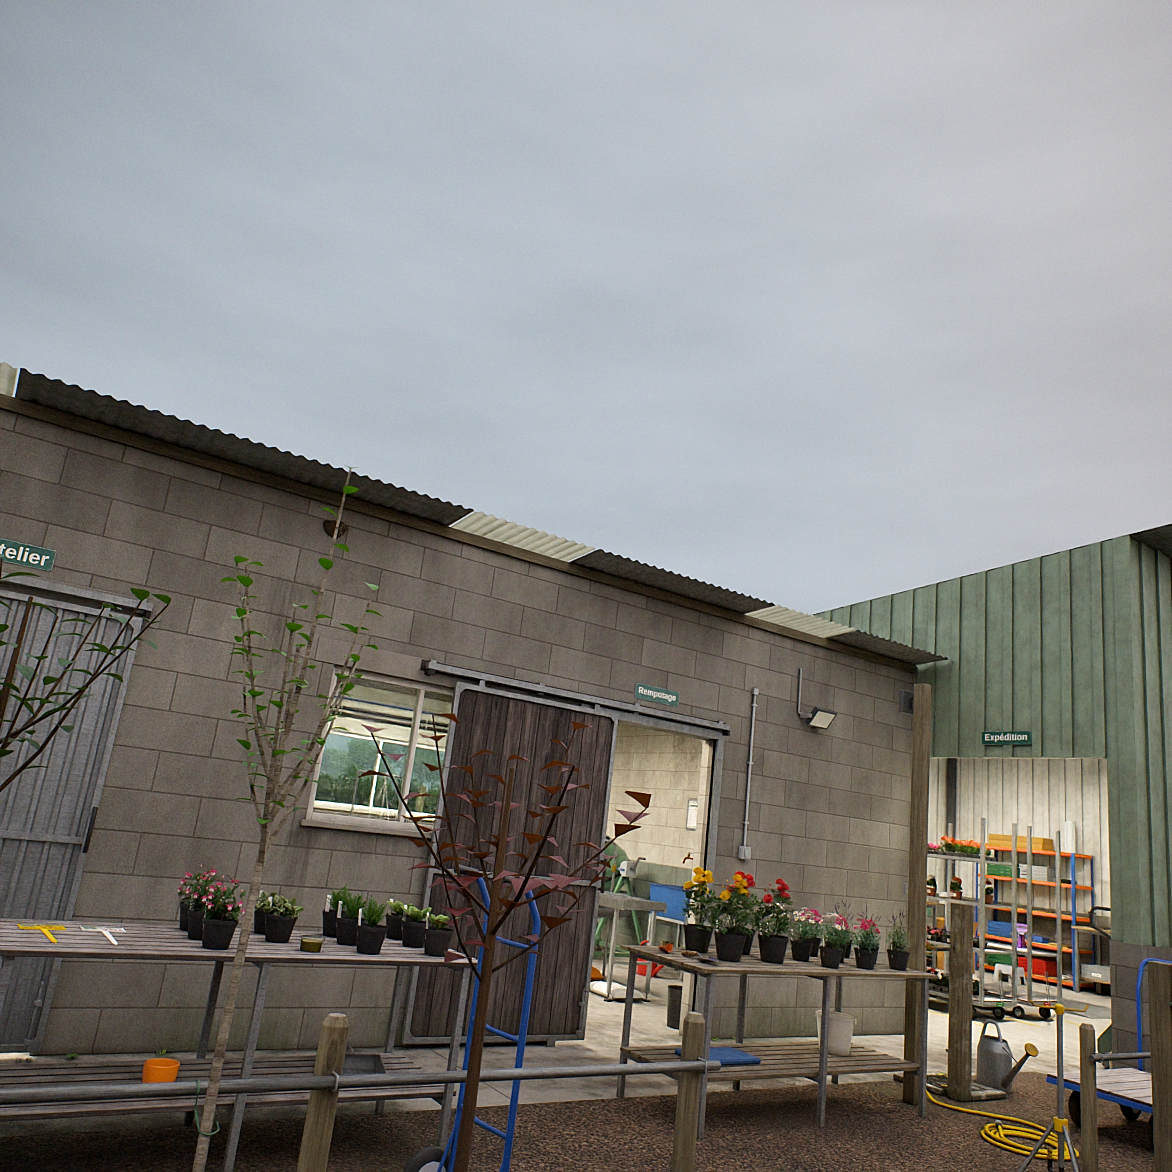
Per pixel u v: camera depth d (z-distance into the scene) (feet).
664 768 35.824
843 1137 15.217
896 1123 16.422
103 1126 11.881
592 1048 19.316
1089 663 23.729
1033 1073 22.149
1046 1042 26.687
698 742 34.533
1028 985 30.470
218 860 16.286
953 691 26.744
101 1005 15.002
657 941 33.857
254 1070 12.192
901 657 27.210
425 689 19.078
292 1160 11.520
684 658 22.842
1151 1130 16.512
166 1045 15.432
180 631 16.481
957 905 19.522
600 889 20.140
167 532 16.598
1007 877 44.590
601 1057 18.639
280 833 16.933
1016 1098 19.395
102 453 16.192
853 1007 24.327
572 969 19.663
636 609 22.233
